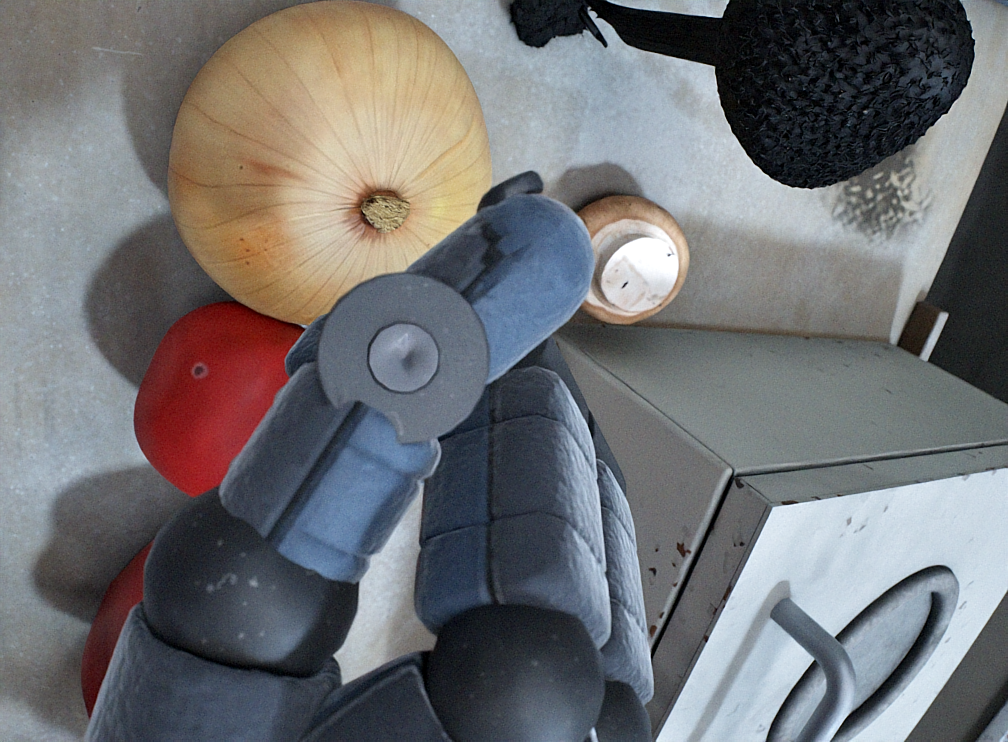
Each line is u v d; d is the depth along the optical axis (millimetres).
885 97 140
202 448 187
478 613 73
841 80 141
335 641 76
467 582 75
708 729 257
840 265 380
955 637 363
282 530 72
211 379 189
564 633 71
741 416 259
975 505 284
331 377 73
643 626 98
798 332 388
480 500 82
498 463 84
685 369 290
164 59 196
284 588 71
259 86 165
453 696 69
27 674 264
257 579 70
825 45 139
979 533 303
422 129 183
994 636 1097
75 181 200
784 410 276
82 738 290
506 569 74
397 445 75
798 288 371
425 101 182
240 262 183
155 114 202
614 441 259
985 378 1451
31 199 196
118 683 70
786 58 144
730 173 314
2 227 195
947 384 379
